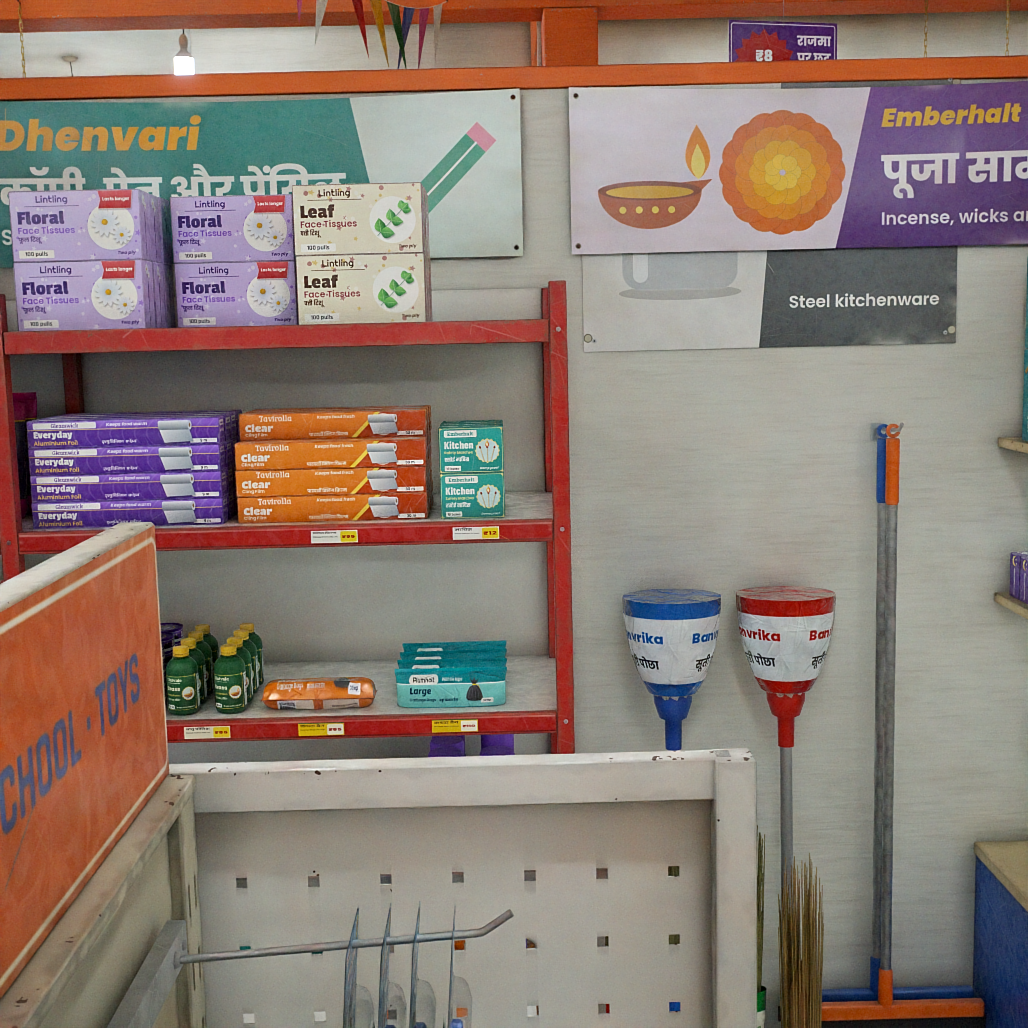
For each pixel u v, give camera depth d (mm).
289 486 2225
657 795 922
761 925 2447
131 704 817
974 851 2692
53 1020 646
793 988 2416
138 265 2170
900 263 2541
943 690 2657
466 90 2492
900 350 2567
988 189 2513
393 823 940
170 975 795
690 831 943
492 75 2484
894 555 2503
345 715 2248
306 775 918
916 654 2647
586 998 958
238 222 2302
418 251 2173
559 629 2221
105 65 7528
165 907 858
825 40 3482
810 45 3474
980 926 2682
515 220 2515
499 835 942
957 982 2739
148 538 866
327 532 2196
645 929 952
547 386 2538
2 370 2154
